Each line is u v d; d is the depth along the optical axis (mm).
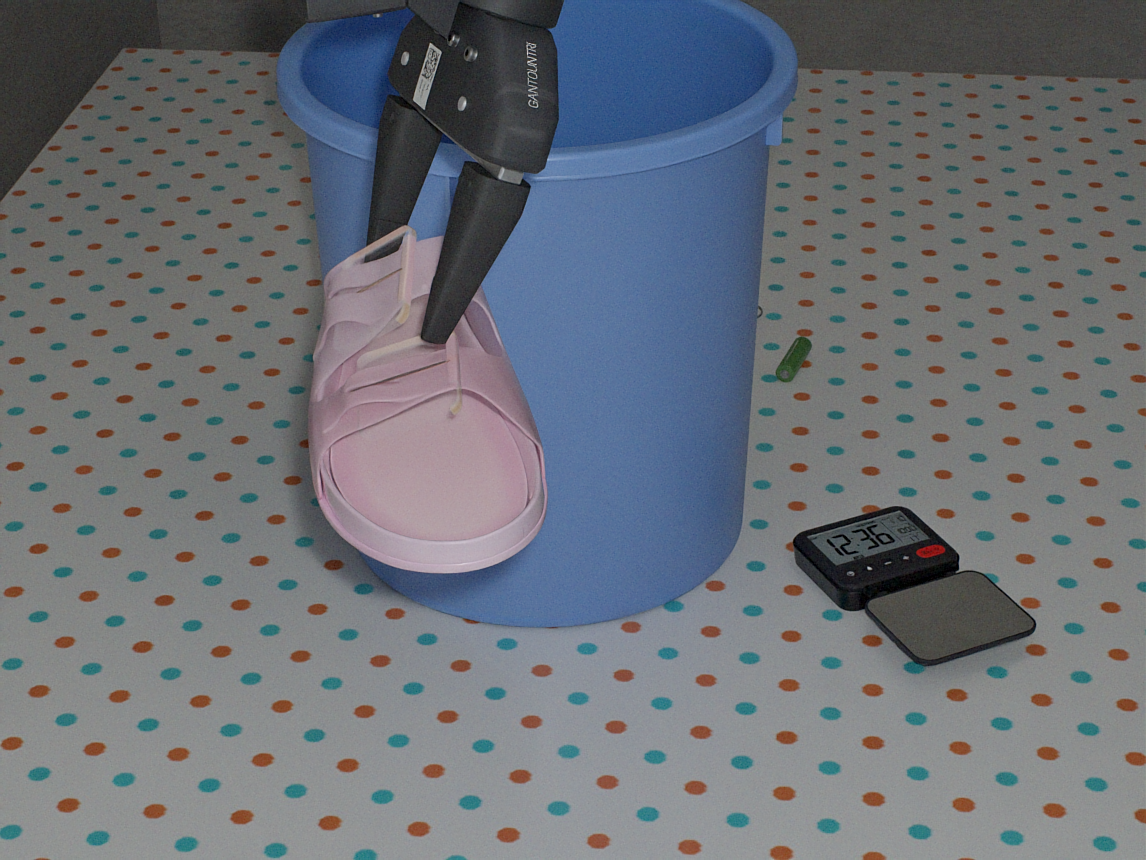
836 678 1311
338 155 1243
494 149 836
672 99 1431
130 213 1889
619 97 1452
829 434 1556
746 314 1328
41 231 1860
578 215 1203
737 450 1380
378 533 855
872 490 1492
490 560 852
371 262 930
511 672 1320
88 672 1325
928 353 1657
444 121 868
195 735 1272
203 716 1287
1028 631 1316
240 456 1540
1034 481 1499
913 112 2063
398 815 1209
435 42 890
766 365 1644
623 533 1328
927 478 1504
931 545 1397
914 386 1614
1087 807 1208
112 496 1496
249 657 1336
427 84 890
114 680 1318
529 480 890
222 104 2099
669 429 1305
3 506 1487
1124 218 1858
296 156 1990
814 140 2008
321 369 928
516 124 835
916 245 1818
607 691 1303
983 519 1459
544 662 1329
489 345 948
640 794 1222
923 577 1364
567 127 1471
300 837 1194
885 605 1341
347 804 1218
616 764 1245
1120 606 1372
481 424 932
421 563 851
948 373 1630
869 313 1714
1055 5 2933
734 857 1177
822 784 1228
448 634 1354
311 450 894
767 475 1510
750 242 1301
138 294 1757
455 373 876
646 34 1422
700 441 1330
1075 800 1213
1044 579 1398
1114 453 1530
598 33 1435
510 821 1204
